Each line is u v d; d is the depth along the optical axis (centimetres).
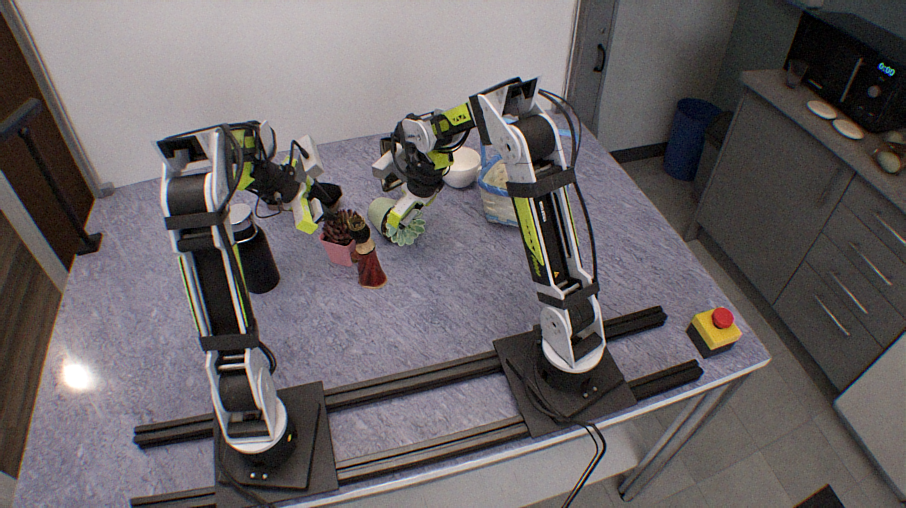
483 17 120.1
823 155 145.7
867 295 138.8
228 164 55.7
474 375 82.8
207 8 98.5
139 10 93.0
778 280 178.6
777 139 163.8
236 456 67.7
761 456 155.9
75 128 105.5
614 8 155.0
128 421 75.4
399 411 79.3
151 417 76.4
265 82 115.7
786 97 154.1
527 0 119.7
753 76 164.3
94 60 96.5
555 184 62.7
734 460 155.8
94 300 93.9
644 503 147.5
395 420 78.2
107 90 102.6
